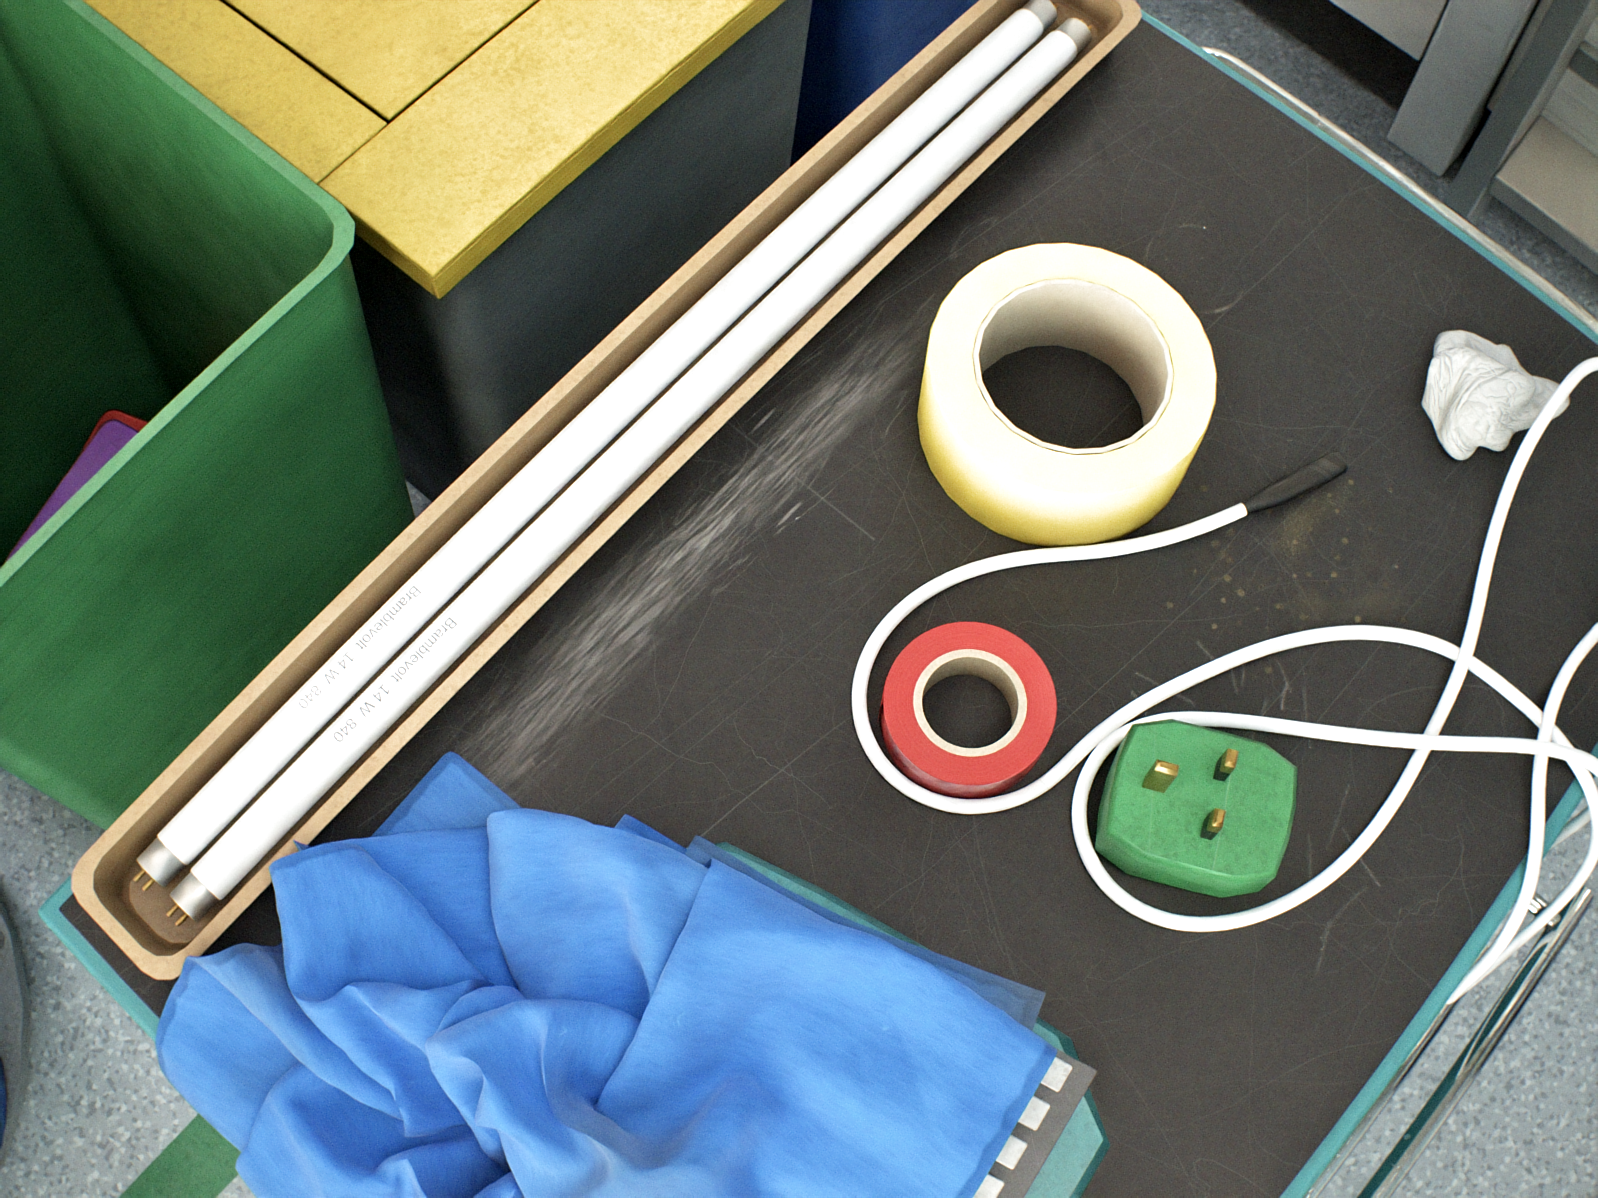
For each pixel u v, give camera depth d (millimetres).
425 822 639
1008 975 621
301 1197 591
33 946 1182
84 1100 1141
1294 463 699
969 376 658
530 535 664
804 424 703
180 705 909
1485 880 633
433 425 1096
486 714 657
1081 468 644
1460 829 641
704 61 872
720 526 686
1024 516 664
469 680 662
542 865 595
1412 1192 1123
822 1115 561
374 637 648
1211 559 683
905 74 746
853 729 656
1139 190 749
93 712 832
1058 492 640
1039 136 759
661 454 689
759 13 882
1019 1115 556
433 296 867
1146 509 669
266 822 621
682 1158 535
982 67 751
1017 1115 556
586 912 582
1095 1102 603
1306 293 730
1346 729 649
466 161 829
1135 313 671
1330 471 689
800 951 564
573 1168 548
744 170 1034
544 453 678
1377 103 1471
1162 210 745
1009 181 749
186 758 628
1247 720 651
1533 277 806
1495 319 727
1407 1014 614
